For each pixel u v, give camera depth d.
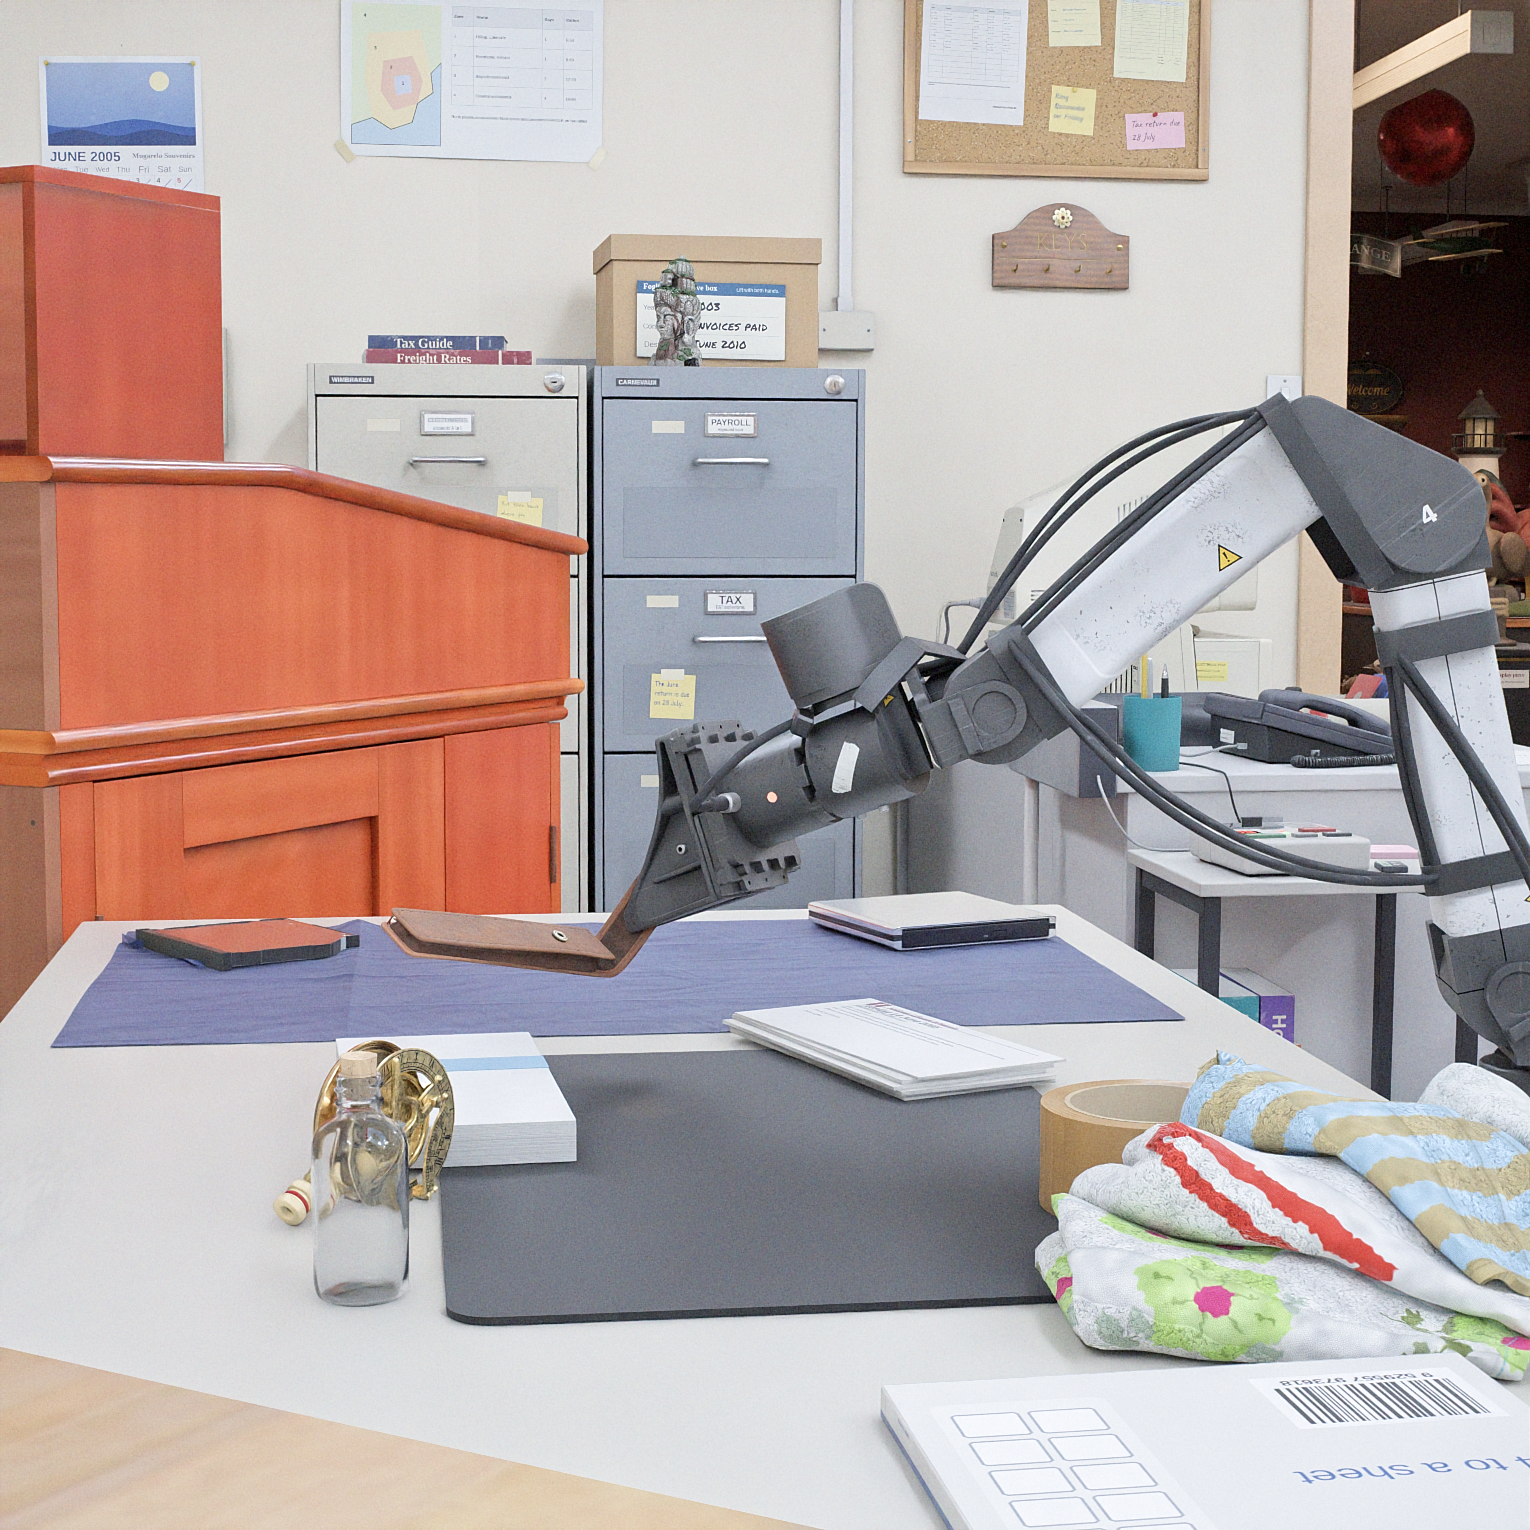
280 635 2.261
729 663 4.410
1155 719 3.457
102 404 2.055
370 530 2.372
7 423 2.007
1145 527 1.390
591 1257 1.093
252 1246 1.121
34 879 2.020
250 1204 1.189
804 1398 0.929
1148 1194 1.005
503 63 4.880
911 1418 0.874
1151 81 5.047
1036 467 5.100
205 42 4.801
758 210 4.975
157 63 4.788
